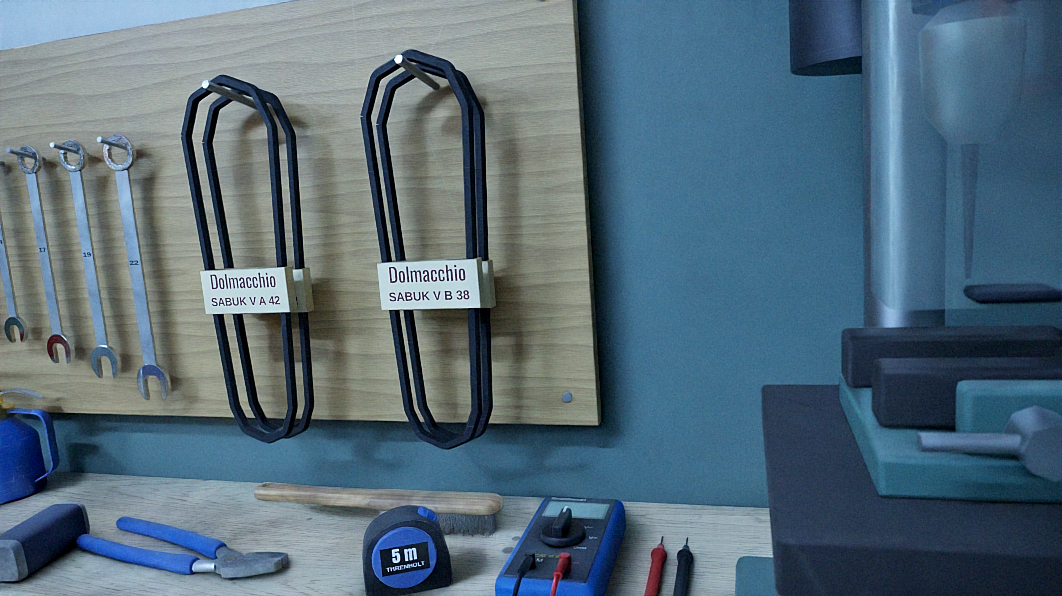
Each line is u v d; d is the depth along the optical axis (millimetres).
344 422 846
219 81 713
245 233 803
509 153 710
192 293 835
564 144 695
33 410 889
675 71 688
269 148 711
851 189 664
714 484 743
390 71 668
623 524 677
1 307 916
